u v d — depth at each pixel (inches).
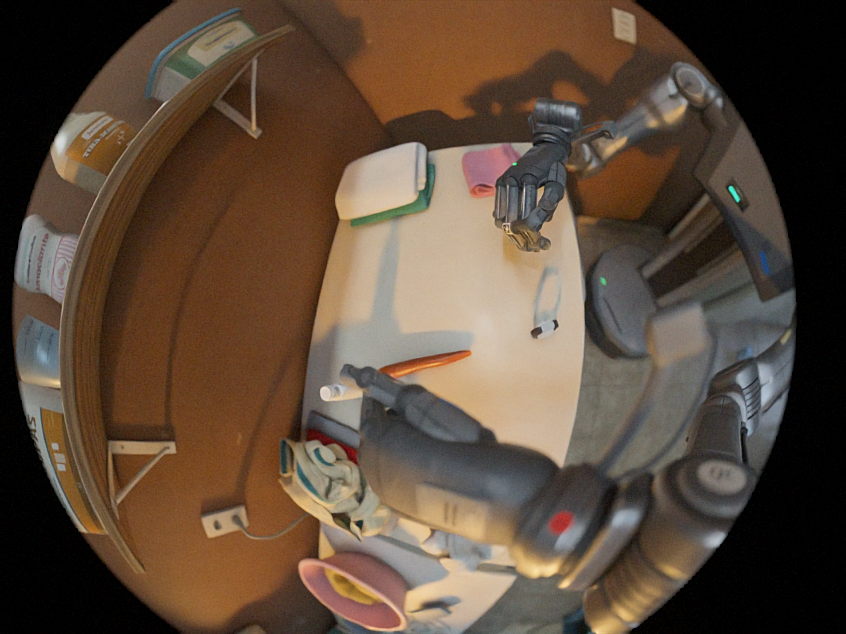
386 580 10.59
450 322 15.49
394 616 7.82
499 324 14.07
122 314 5.74
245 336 14.58
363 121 24.16
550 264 13.30
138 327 6.83
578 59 8.15
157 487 5.35
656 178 17.99
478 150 17.62
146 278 7.20
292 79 12.27
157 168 5.61
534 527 2.01
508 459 3.29
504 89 17.95
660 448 21.33
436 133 29.30
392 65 17.02
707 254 8.82
